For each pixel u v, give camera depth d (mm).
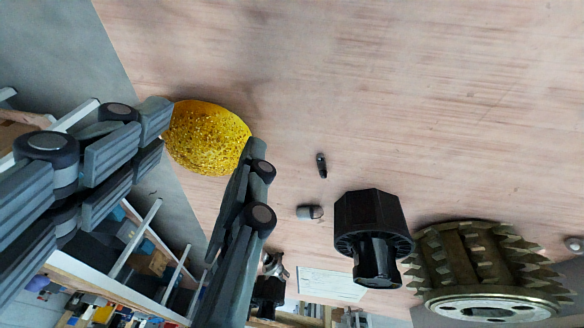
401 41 120
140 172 123
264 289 459
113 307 1779
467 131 154
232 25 127
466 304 200
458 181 190
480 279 187
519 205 201
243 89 157
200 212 309
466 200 207
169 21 131
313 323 1365
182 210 2181
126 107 102
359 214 200
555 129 144
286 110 164
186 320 3039
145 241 2250
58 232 85
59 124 1097
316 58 134
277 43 131
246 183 100
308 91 150
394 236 185
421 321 460
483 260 192
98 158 78
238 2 119
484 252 202
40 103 1382
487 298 183
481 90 133
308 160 200
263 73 146
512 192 190
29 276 74
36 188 63
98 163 81
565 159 159
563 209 196
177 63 150
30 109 1437
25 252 69
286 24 123
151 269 2406
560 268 260
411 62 127
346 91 146
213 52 141
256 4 118
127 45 146
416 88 138
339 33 122
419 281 228
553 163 163
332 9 115
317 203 248
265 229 82
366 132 168
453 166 179
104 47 1041
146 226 1888
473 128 152
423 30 115
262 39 130
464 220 230
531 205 198
